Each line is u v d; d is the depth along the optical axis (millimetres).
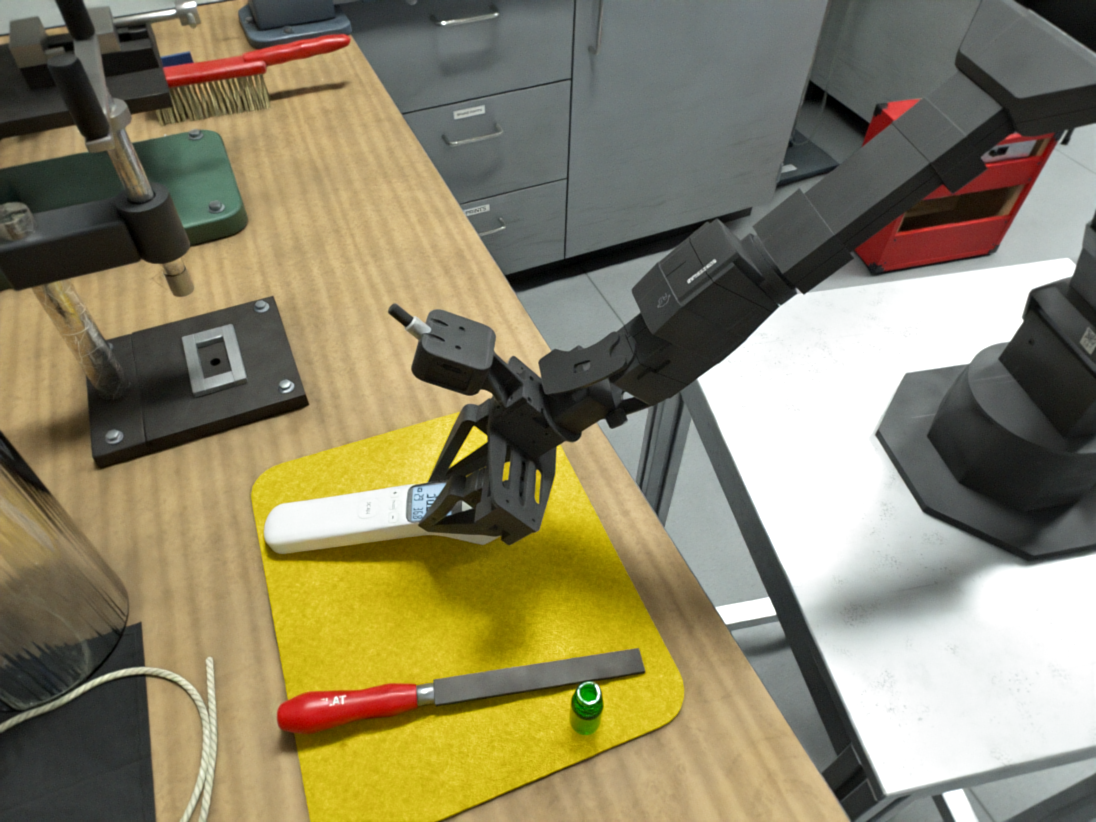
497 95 1697
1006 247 2347
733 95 1970
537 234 2028
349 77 1143
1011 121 386
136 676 552
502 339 782
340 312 806
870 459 685
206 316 777
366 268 854
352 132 1041
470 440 691
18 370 748
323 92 1112
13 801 497
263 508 642
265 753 519
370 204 933
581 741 522
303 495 651
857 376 752
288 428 704
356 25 1472
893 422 702
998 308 818
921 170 399
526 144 1818
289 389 711
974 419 629
